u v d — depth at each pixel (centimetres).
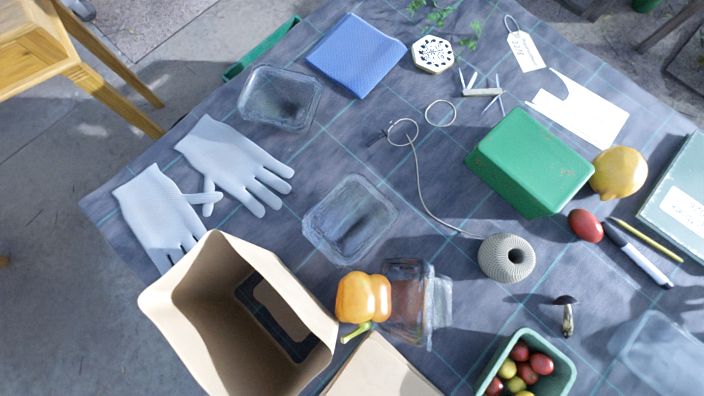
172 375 119.1
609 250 53.4
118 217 55.5
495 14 66.5
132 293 127.1
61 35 79.7
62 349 121.8
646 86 150.5
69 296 126.9
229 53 157.1
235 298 51.6
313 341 50.0
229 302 48.2
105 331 123.4
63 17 96.9
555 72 62.7
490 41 64.8
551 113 60.2
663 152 58.1
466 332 50.2
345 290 45.0
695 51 153.3
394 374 47.2
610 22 160.4
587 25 160.1
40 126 147.0
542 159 50.5
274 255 50.9
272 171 57.6
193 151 58.1
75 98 150.9
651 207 53.7
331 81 62.5
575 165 50.2
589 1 153.4
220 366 31.8
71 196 138.0
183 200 55.6
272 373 39.9
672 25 139.0
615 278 52.2
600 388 48.0
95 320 124.5
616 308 51.0
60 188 138.9
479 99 61.3
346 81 61.0
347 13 66.2
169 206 55.6
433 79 62.5
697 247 51.9
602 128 59.3
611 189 51.3
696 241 52.2
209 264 36.2
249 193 56.0
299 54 64.1
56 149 143.9
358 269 52.9
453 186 56.6
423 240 54.1
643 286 51.9
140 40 159.2
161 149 58.8
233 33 160.2
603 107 60.5
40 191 138.6
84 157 142.8
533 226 54.6
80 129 146.5
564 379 44.0
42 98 150.8
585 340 49.8
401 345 49.7
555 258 53.1
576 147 58.5
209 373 29.4
